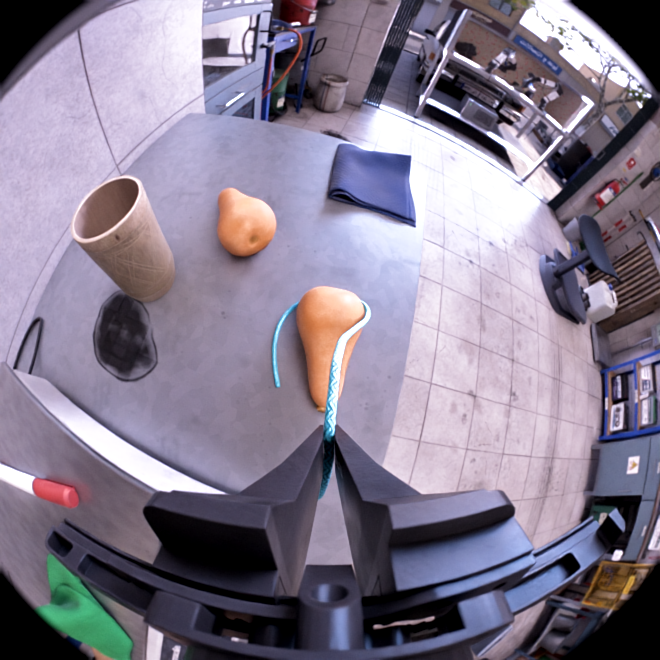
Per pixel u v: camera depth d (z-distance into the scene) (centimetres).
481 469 113.3
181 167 34.2
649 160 73.7
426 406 118.9
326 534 22.9
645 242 113.0
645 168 85.6
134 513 12.5
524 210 201.9
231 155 36.6
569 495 116.6
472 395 125.7
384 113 204.8
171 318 27.1
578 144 243.7
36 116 9.3
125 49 14.5
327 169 39.0
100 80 15.2
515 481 114.1
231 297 29.2
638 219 131.5
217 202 33.0
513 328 146.4
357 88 180.3
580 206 188.4
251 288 30.0
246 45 64.2
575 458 127.3
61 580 6.3
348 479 7.8
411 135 197.5
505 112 226.1
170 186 32.6
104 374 23.3
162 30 17.0
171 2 12.4
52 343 22.2
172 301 27.7
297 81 156.8
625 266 143.1
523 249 177.3
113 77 17.0
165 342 26.1
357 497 6.6
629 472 81.2
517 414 127.7
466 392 125.4
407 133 197.4
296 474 7.4
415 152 186.8
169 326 26.7
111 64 14.6
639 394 107.0
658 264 108.1
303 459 8.4
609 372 151.0
